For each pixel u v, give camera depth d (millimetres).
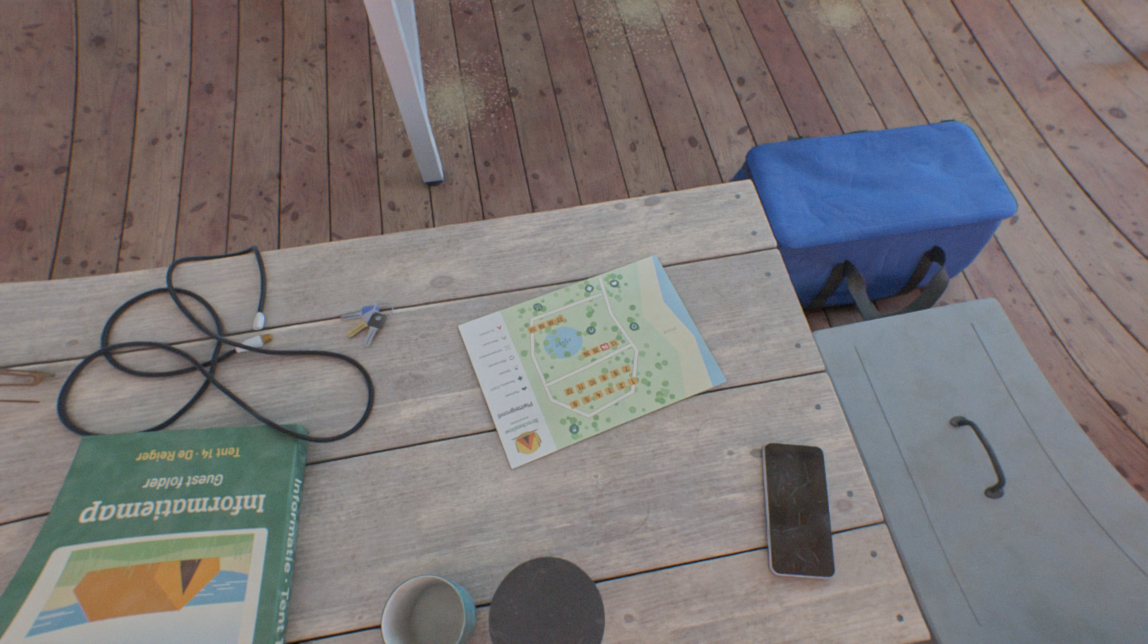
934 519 919
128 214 1402
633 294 810
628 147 1499
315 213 1406
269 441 689
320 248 840
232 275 821
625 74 1604
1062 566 897
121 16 1660
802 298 1247
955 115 1553
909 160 1156
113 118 1519
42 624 615
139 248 1363
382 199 1425
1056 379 1246
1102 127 1522
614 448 723
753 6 1724
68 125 1503
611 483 706
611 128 1525
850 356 1034
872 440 972
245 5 1704
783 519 681
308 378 759
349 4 1713
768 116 1545
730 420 739
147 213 1404
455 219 1403
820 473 703
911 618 648
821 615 648
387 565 666
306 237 1378
